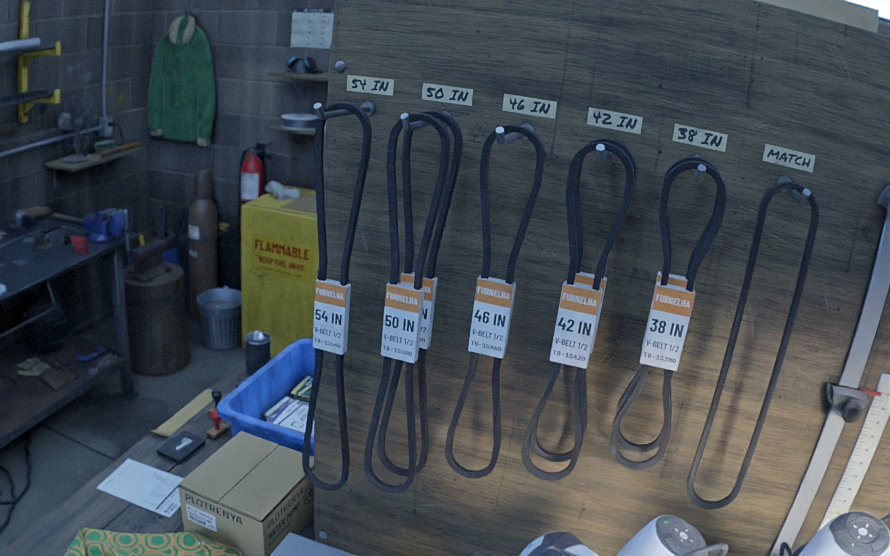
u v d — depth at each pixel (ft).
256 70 12.669
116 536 4.559
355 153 3.561
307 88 12.458
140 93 13.329
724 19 2.759
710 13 2.772
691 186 3.064
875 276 2.843
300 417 5.598
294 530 4.808
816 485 3.262
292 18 12.085
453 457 3.638
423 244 3.205
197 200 13.456
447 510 4.116
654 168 3.097
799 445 3.262
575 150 3.194
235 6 12.368
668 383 3.016
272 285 12.154
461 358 3.745
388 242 3.664
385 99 3.413
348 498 4.342
